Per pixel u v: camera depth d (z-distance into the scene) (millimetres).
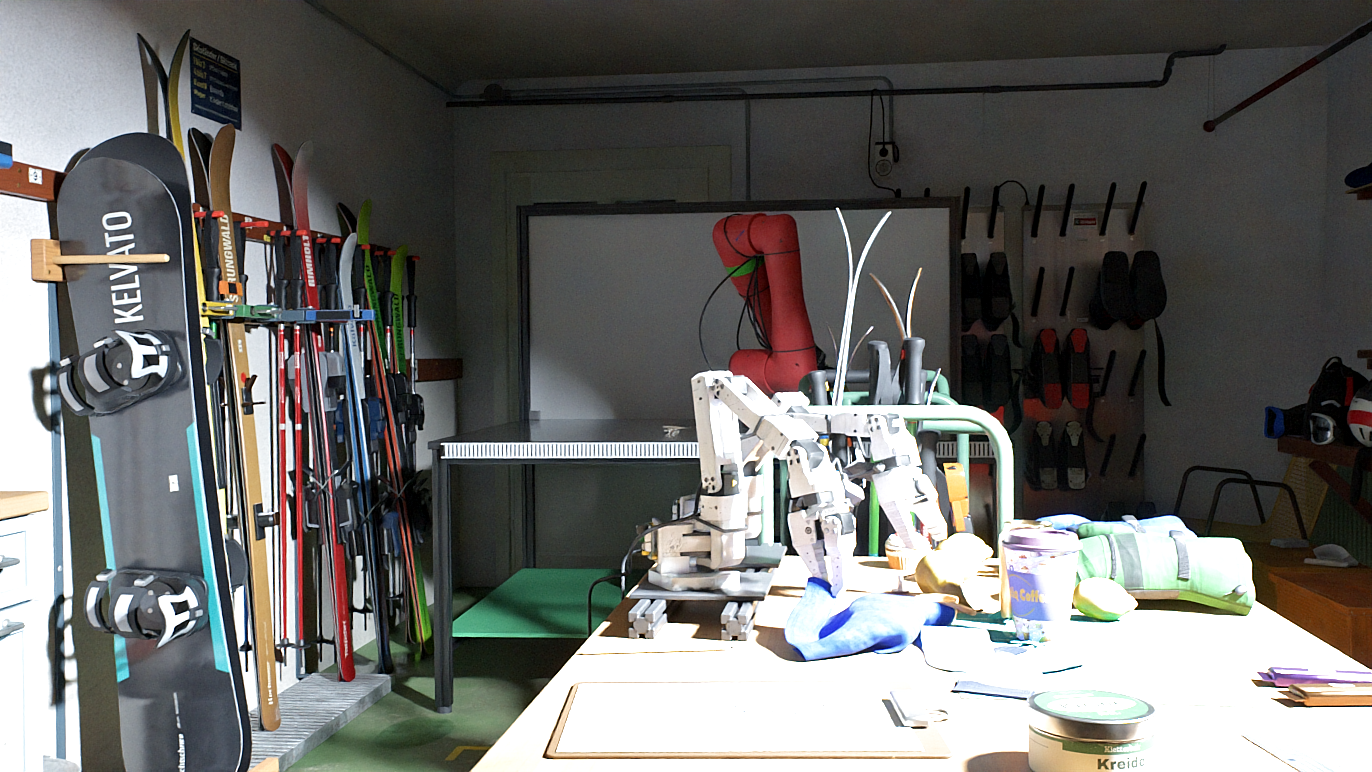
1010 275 5734
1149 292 5261
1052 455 5356
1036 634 1400
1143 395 5620
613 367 5153
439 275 5805
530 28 5079
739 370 3894
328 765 3452
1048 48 5512
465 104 5909
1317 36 5386
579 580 4861
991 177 5733
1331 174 5505
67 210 2939
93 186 2913
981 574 1853
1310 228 5573
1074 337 5262
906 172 5779
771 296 3779
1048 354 5274
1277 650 1380
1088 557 1603
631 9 4812
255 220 3934
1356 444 4191
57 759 2591
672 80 5899
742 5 4772
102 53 3194
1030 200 5715
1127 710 968
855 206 5005
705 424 1553
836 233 5055
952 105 5746
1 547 2180
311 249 4182
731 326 5104
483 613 4259
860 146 5801
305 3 4389
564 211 5114
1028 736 993
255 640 3600
